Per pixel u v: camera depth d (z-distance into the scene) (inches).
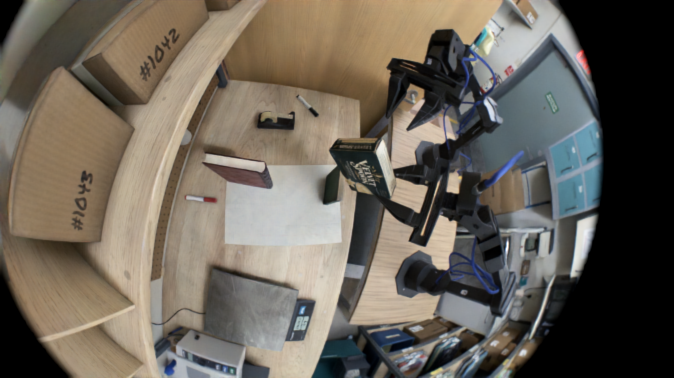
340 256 21.91
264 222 23.19
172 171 20.75
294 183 25.13
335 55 24.16
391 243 21.85
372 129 39.07
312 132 27.90
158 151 6.58
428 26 13.76
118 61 4.54
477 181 4.76
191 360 10.23
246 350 15.83
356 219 47.24
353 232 45.99
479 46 32.63
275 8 18.04
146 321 4.09
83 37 4.38
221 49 8.95
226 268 20.74
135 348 2.85
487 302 5.78
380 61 22.56
